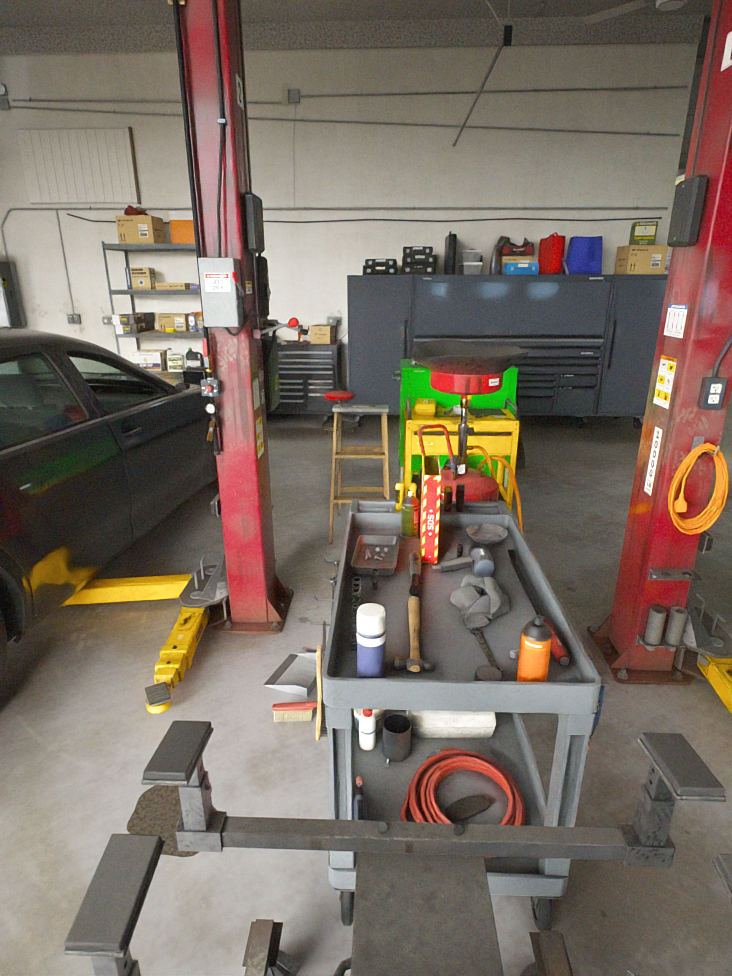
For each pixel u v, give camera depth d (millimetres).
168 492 3640
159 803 1918
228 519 2727
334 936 1526
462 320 6452
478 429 3892
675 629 2393
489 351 3024
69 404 3907
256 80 6419
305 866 1710
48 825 1841
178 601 3143
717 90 1913
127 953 633
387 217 6843
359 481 5053
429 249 6327
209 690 2453
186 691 2447
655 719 2285
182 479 3816
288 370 6826
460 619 1607
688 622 2479
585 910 1588
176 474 3683
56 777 2021
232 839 908
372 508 2259
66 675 2549
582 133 6475
